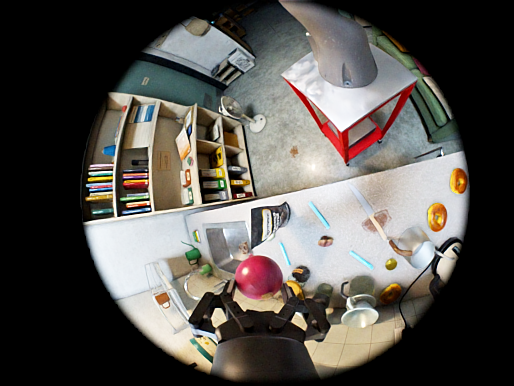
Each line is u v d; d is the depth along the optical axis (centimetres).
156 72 85.5
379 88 26.7
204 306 9.0
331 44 18.3
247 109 176.8
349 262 40.4
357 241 39.0
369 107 30.3
